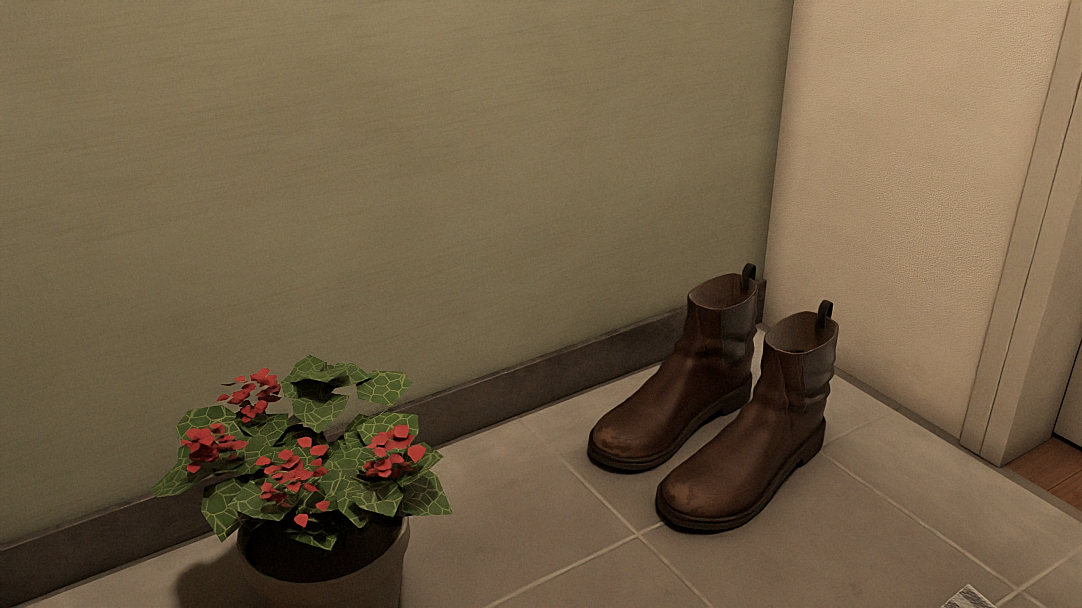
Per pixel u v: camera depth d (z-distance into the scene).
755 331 1.278
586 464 1.215
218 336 1.026
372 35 0.980
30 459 0.968
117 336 0.965
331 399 0.914
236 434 0.873
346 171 1.028
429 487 0.829
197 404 1.046
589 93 1.164
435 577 1.043
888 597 1.007
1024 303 1.098
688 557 1.064
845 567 1.047
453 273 1.164
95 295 0.935
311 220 1.030
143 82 0.878
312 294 1.068
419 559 1.069
